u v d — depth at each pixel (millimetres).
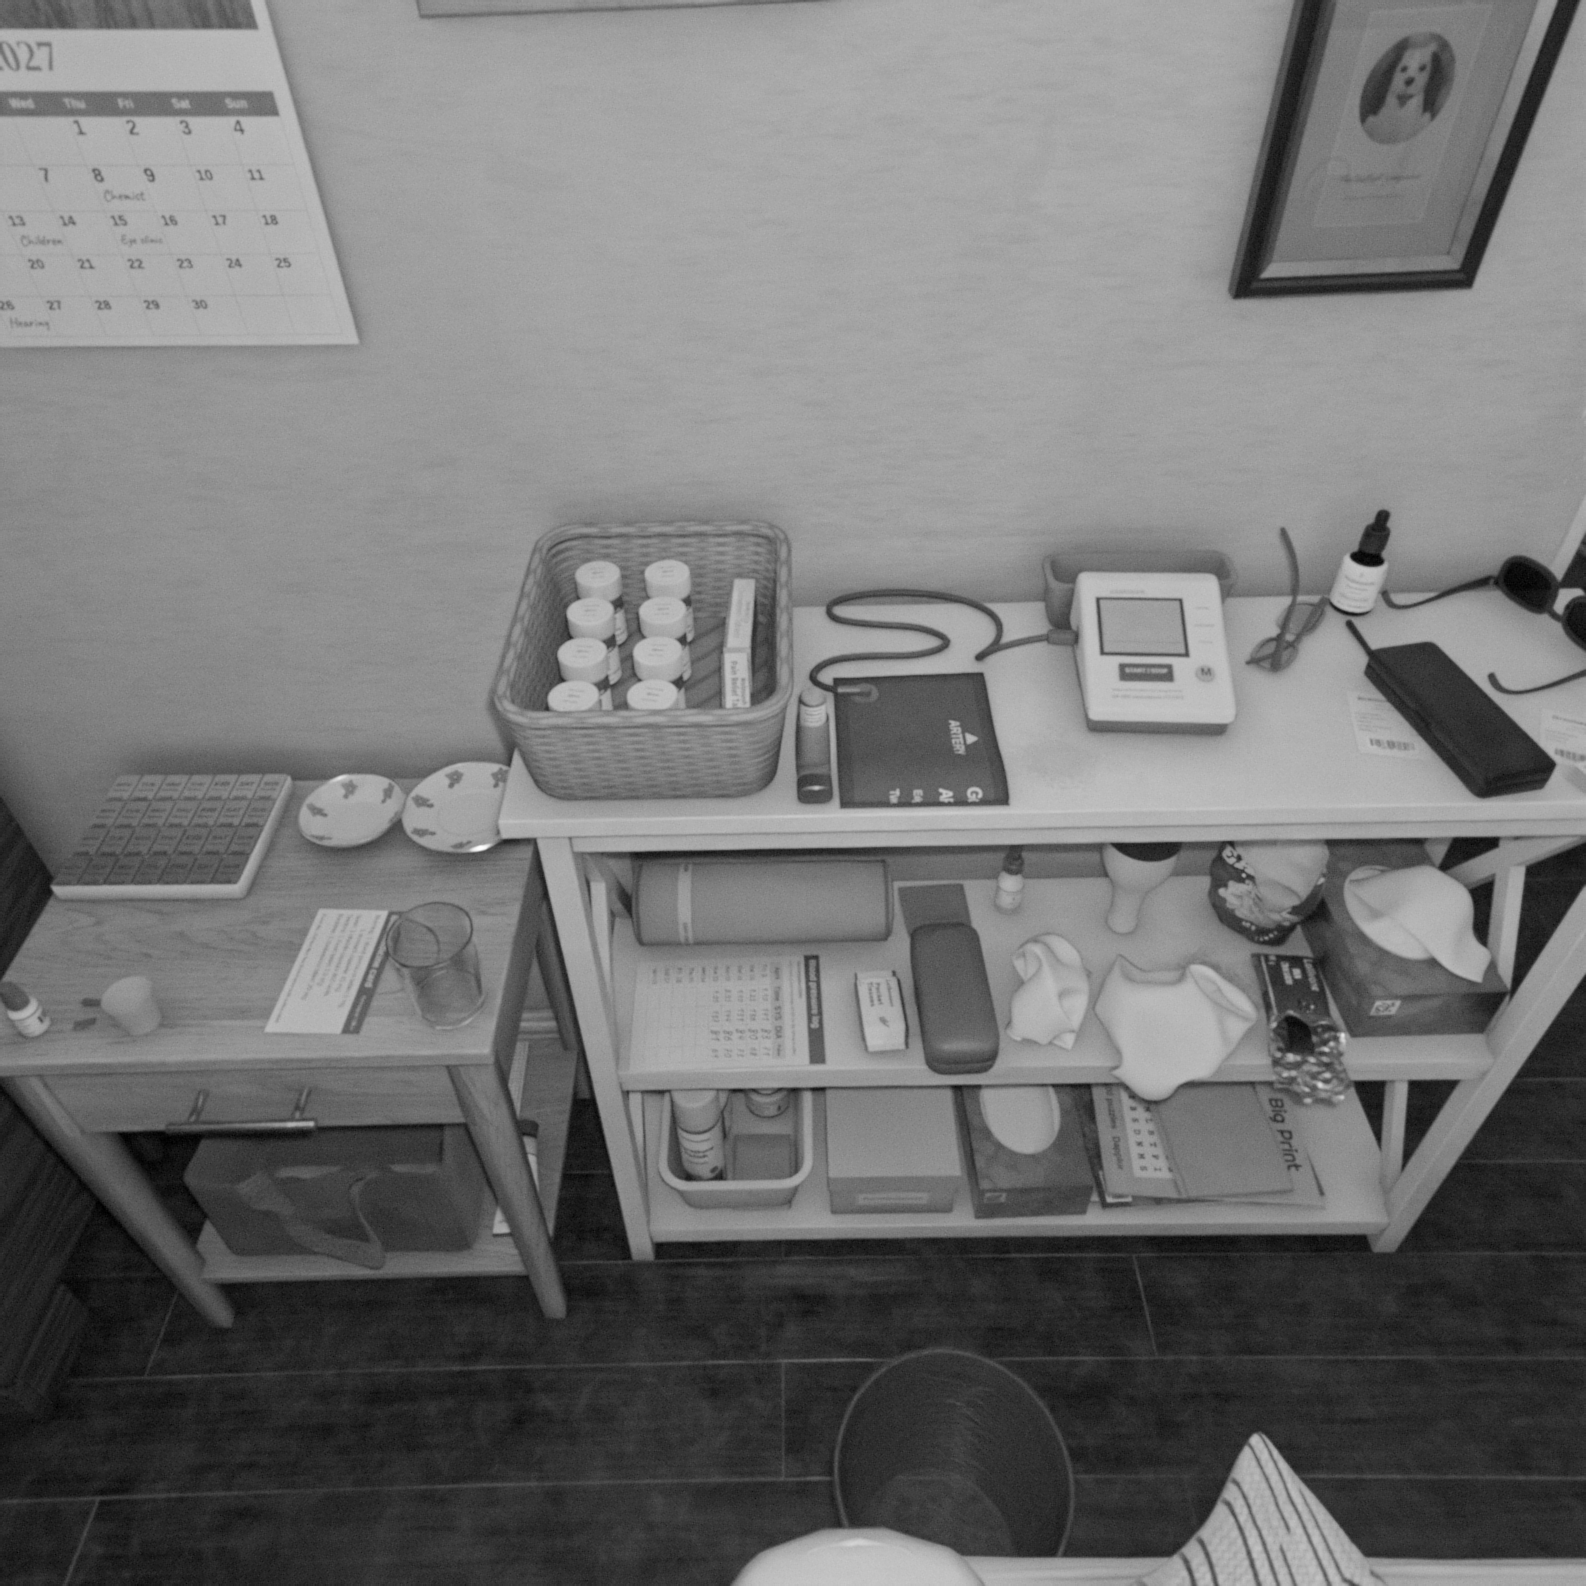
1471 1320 1499
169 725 1337
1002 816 991
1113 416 1097
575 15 885
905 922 1424
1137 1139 1575
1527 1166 1646
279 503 1151
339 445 1111
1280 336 1049
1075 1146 1511
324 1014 1124
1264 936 1382
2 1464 1414
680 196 967
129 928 1208
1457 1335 1486
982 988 1291
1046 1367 1463
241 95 912
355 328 1031
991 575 1211
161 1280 1565
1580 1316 1502
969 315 1033
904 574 1210
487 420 1095
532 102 922
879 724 1065
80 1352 1503
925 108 927
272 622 1245
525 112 927
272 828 1293
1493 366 1070
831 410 1090
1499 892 1270
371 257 998
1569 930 1150
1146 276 1013
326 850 1281
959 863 1499
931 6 882
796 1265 1559
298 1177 1533
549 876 1069
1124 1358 1469
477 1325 1512
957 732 1055
